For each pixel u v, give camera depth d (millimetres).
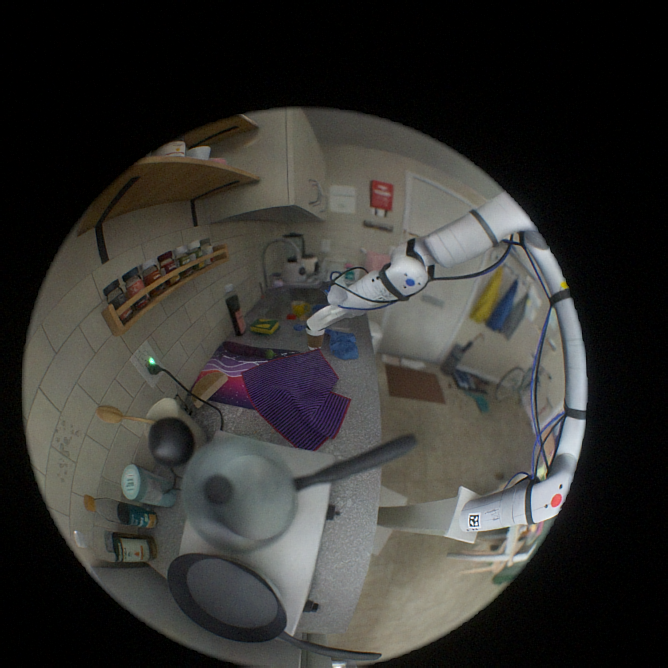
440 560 557
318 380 515
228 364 571
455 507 239
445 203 423
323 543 258
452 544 617
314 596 170
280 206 306
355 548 245
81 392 127
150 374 330
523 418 1161
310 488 274
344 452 386
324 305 1054
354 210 823
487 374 1652
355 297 330
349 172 509
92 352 147
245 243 598
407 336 1703
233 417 448
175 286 292
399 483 1072
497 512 110
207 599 98
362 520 284
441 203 446
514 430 1101
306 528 228
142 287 207
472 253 106
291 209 376
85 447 125
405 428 1357
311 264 1142
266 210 347
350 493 326
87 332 122
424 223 703
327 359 577
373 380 518
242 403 472
